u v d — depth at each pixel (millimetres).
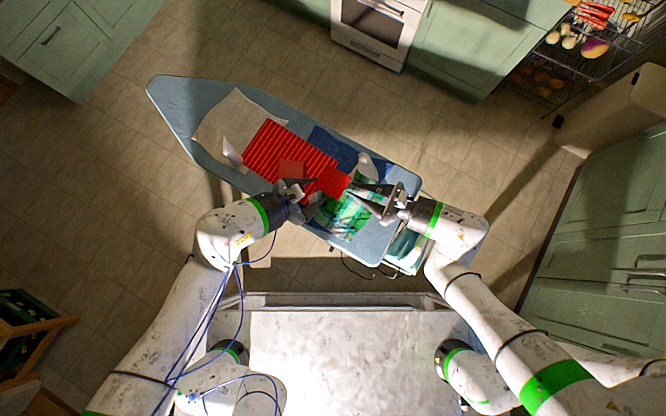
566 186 1890
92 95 2028
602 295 1194
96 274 1785
